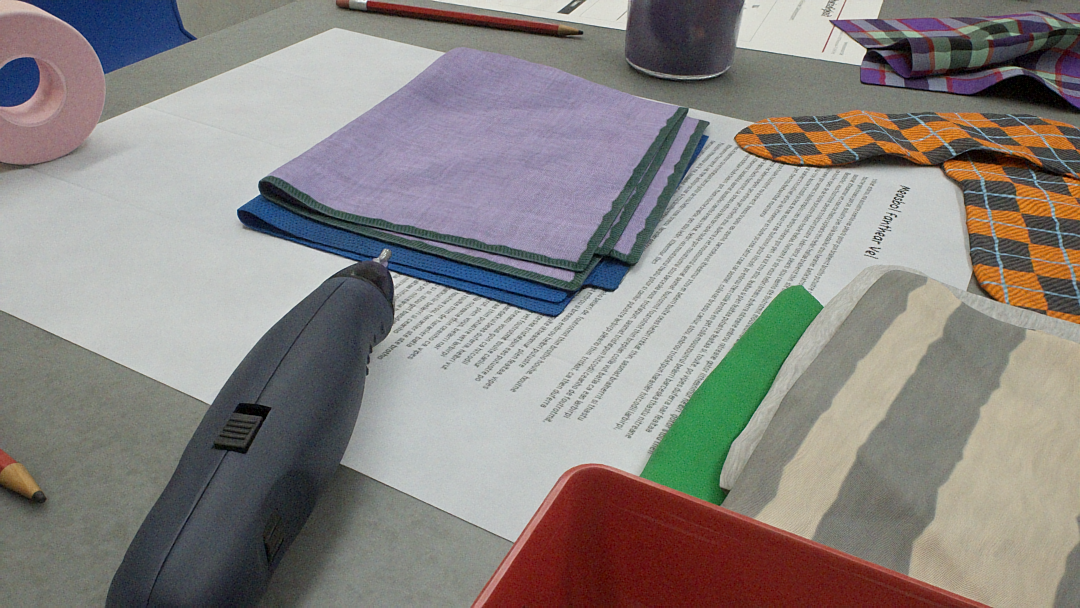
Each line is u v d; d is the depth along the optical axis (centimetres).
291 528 24.0
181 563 20.3
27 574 24.1
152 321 33.3
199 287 35.2
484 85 49.8
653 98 52.2
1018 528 21.9
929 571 21.2
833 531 21.8
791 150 46.1
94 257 36.7
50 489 26.5
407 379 31.0
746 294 35.8
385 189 40.3
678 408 30.1
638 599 19.8
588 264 36.2
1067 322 31.1
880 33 62.2
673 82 54.3
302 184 39.3
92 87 43.3
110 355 31.6
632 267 37.2
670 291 35.8
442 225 38.0
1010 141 46.9
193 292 34.9
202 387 30.3
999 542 21.6
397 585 24.1
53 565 24.3
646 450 28.5
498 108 48.0
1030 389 26.6
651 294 35.6
